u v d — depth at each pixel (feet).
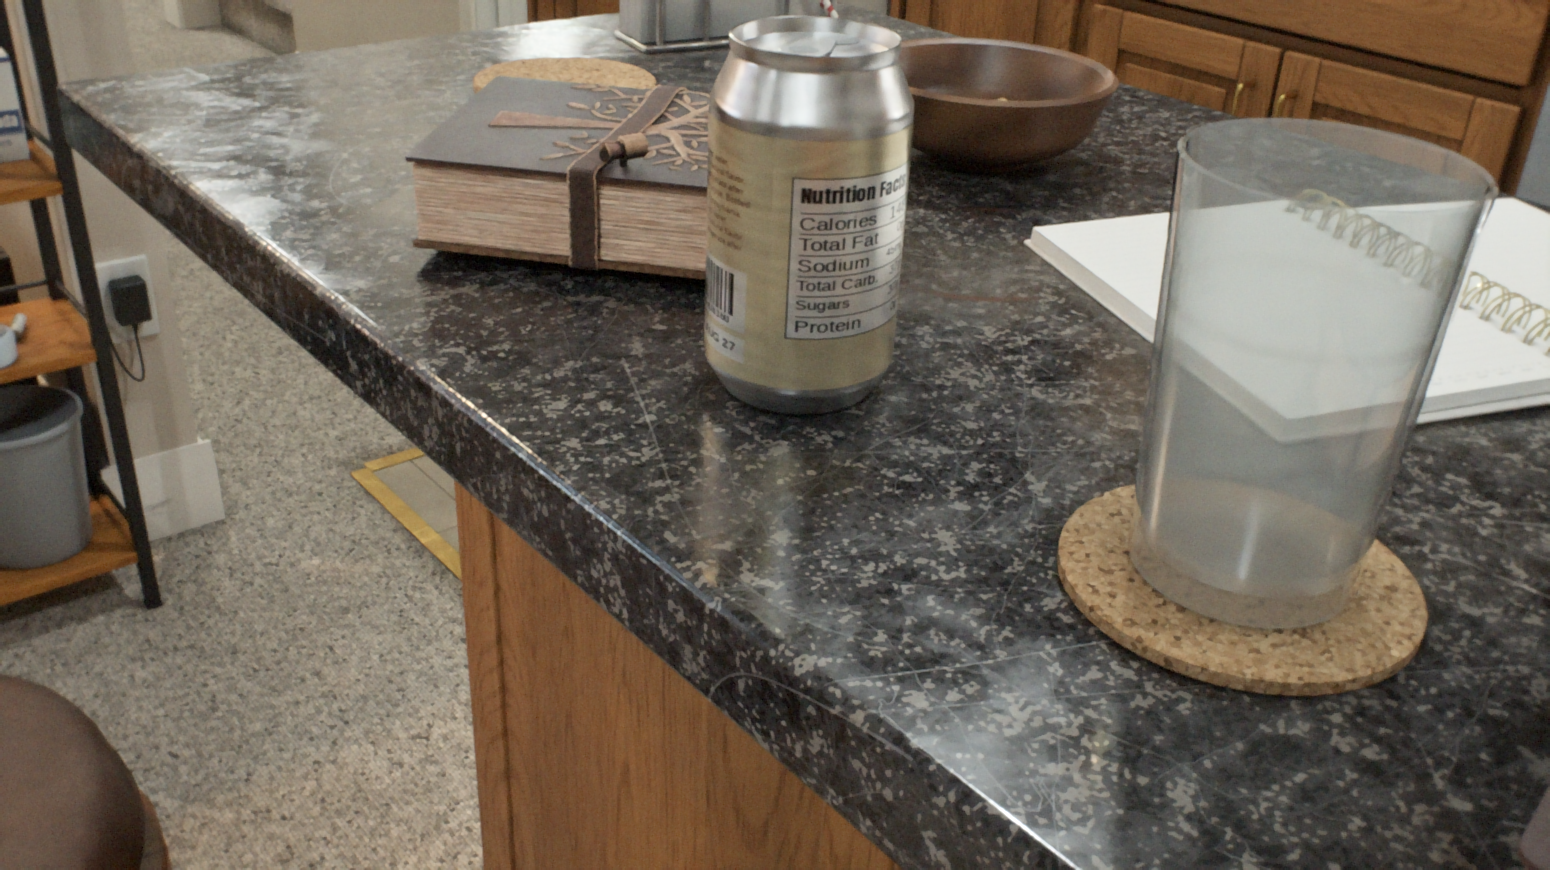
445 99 2.637
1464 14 5.708
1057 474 1.496
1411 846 1.037
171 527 6.697
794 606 1.269
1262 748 1.125
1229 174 2.429
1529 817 1.068
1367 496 1.482
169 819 5.102
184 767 5.338
